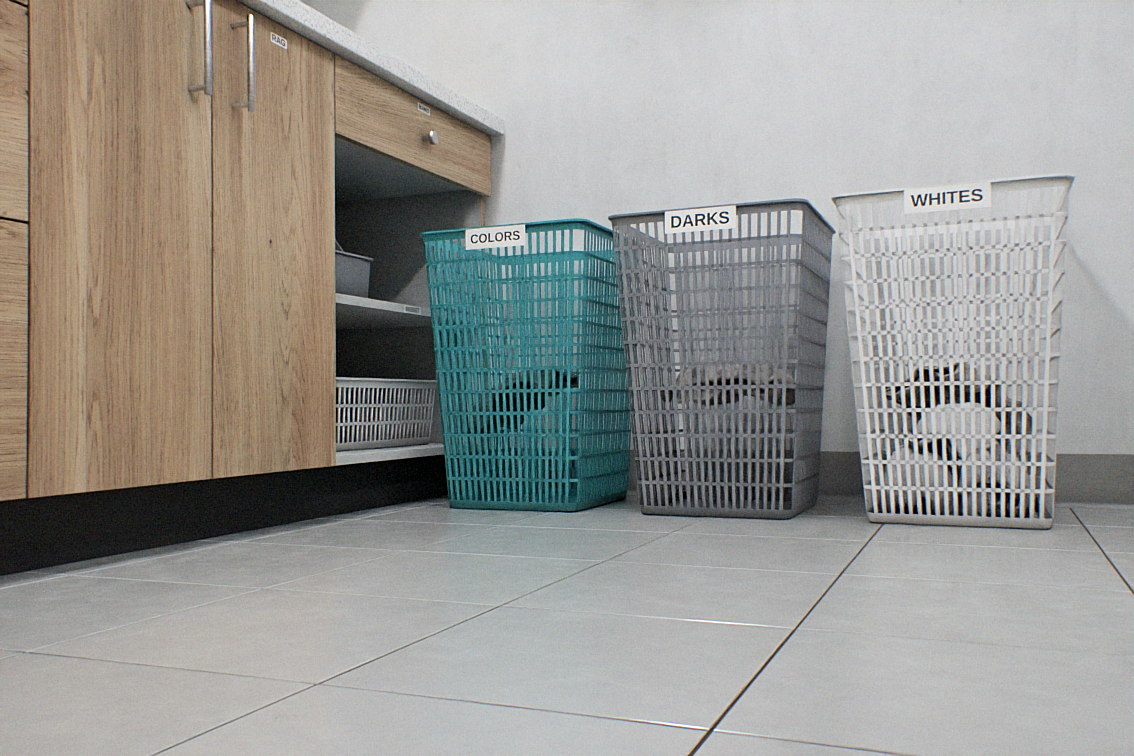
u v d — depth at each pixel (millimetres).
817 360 1943
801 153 2142
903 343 1993
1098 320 1914
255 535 1631
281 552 1435
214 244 1536
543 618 970
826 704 688
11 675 796
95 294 1330
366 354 2510
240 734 641
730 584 1139
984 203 1591
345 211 2548
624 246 1918
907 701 694
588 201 2331
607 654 828
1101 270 1915
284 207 1691
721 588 1115
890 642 861
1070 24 1949
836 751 596
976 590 1093
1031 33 1975
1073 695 707
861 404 1775
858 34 2103
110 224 1356
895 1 2076
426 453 2134
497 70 2435
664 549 1415
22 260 1233
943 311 2021
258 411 1617
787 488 2127
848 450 2085
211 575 1249
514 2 2422
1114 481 1892
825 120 2124
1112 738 619
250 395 1601
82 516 1386
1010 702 691
